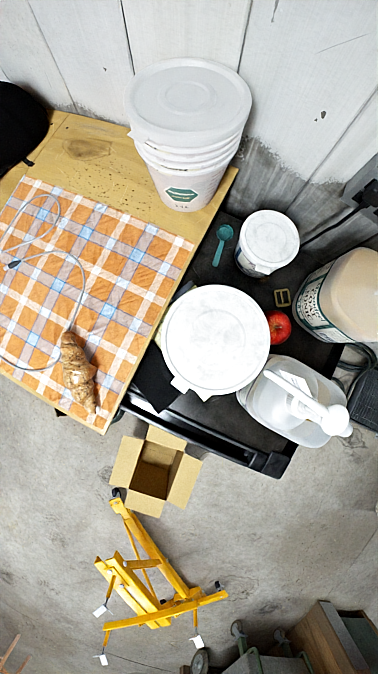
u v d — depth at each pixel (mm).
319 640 1051
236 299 439
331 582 1324
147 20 243
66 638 1299
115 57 326
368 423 1307
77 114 523
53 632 1300
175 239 503
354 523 1343
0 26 270
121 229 504
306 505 1350
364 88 223
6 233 504
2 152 449
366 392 1321
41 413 1371
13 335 496
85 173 510
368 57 182
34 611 1309
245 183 555
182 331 437
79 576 1329
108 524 1346
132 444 1055
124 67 345
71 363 451
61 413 1092
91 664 1285
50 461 1361
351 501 1349
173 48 283
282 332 522
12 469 1357
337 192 434
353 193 366
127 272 501
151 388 575
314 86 259
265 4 176
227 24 220
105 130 515
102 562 876
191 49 277
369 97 233
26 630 1297
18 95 396
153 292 500
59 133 515
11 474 1356
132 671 1284
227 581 1330
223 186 509
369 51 175
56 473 1358
